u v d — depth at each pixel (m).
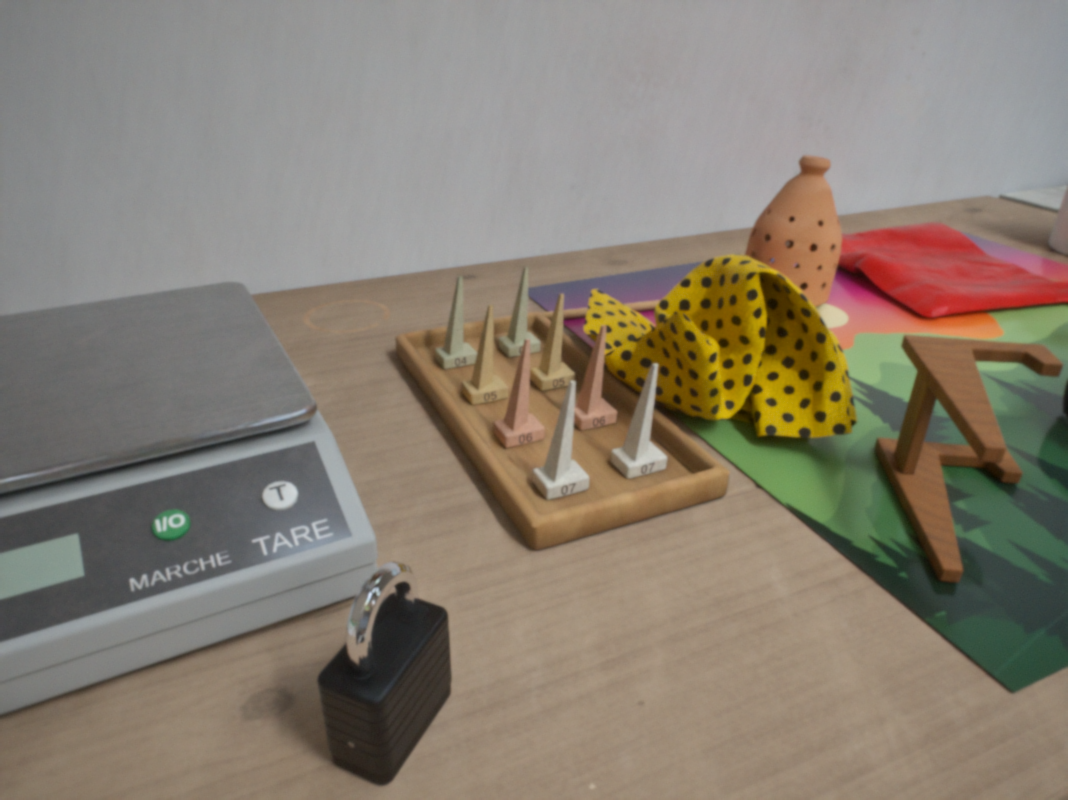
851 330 0.634
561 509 0.411
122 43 0.578
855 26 0.842
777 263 0.651
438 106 0.694
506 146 0.737
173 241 0.652
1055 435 0.492
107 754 0.286
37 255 0.615
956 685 0.319
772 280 0.477
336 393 0.533
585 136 0.767
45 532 0.316
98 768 0.281
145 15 0.576
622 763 0.286
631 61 0.752
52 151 0.589
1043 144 1.053
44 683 0.296
